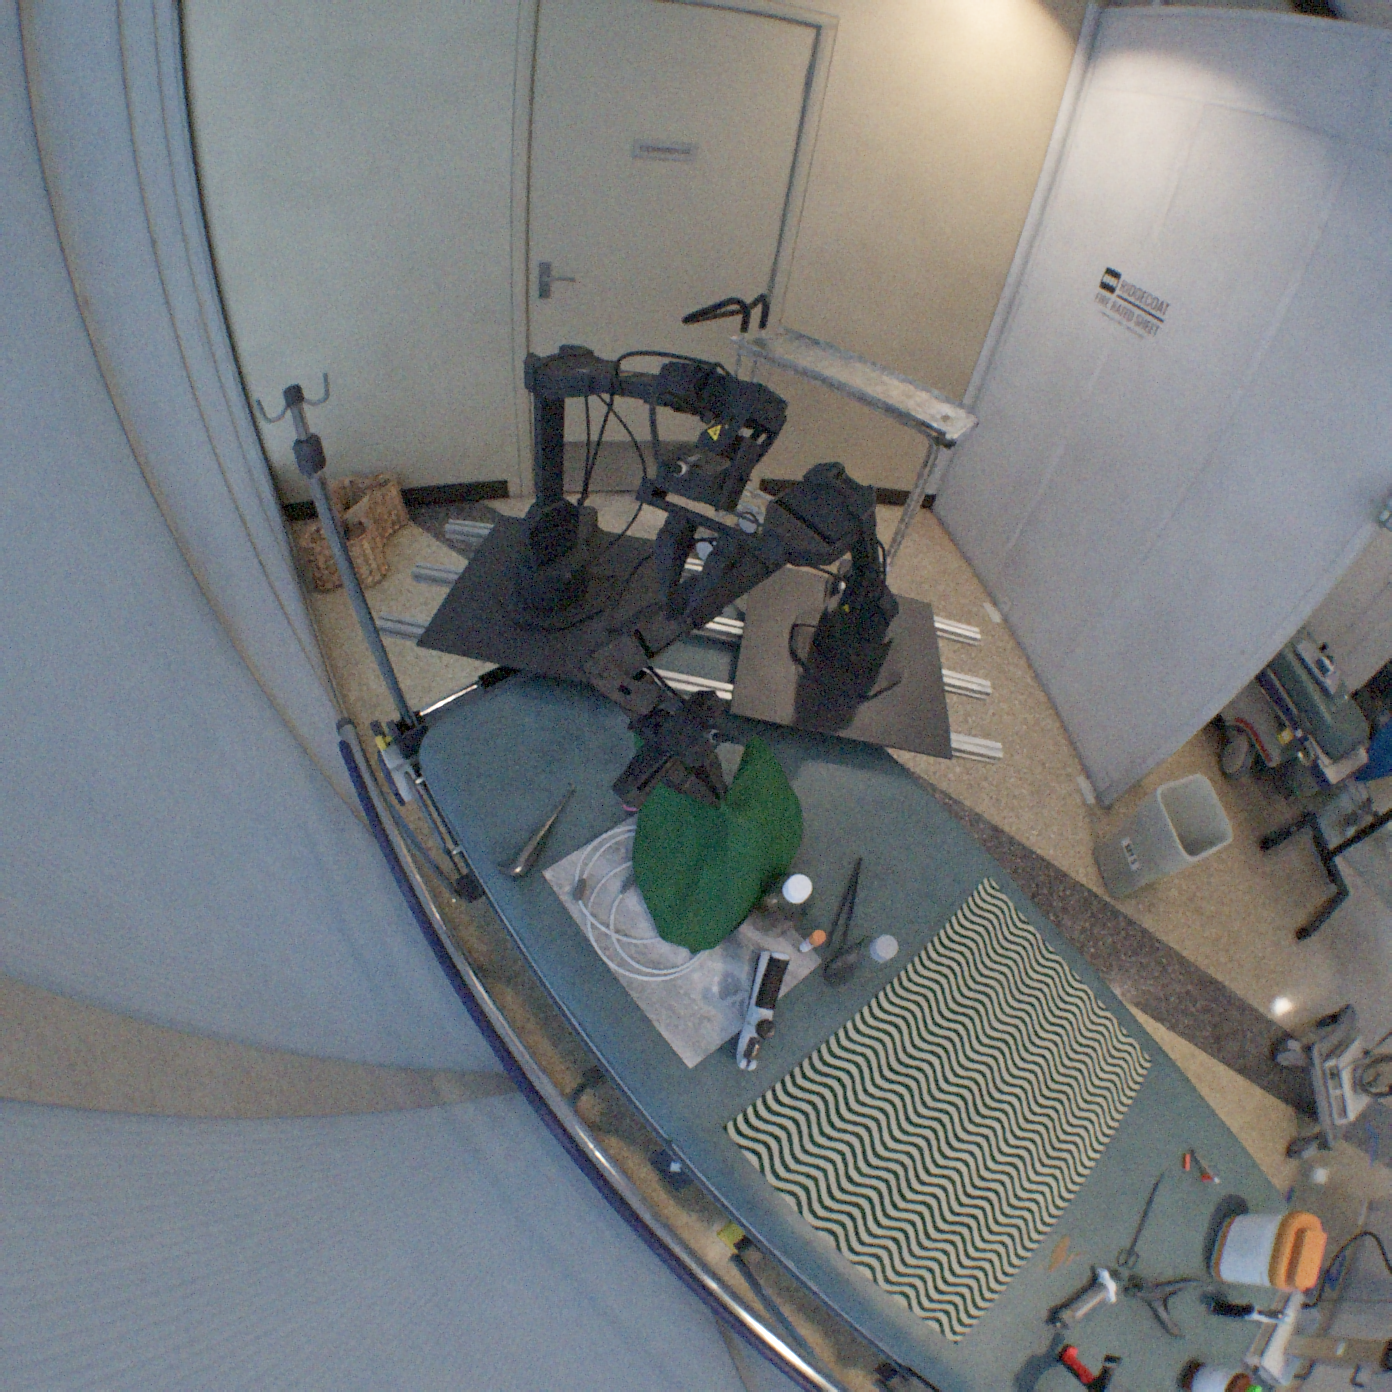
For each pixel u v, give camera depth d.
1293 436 0.852
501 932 1.338
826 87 1.171
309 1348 0.076
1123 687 1.665
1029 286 1.744
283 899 0.384
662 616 0.579
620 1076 0.604
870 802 0.854
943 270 1.773
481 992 0.418
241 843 0.353
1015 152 1.307
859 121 1.276
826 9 0.917
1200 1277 0.316
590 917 0.691
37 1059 0.067
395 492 2.134
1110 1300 0.327
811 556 0.604
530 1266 0.289
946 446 1.410
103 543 0.259
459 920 1.339
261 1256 0.098
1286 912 1.480
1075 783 1.821
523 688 0.914
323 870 0.558
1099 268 1.359
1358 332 0.547
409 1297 0.149
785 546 0.497
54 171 0.128
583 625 0.961
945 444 1.418
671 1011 0.635
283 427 1.880
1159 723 1.498
